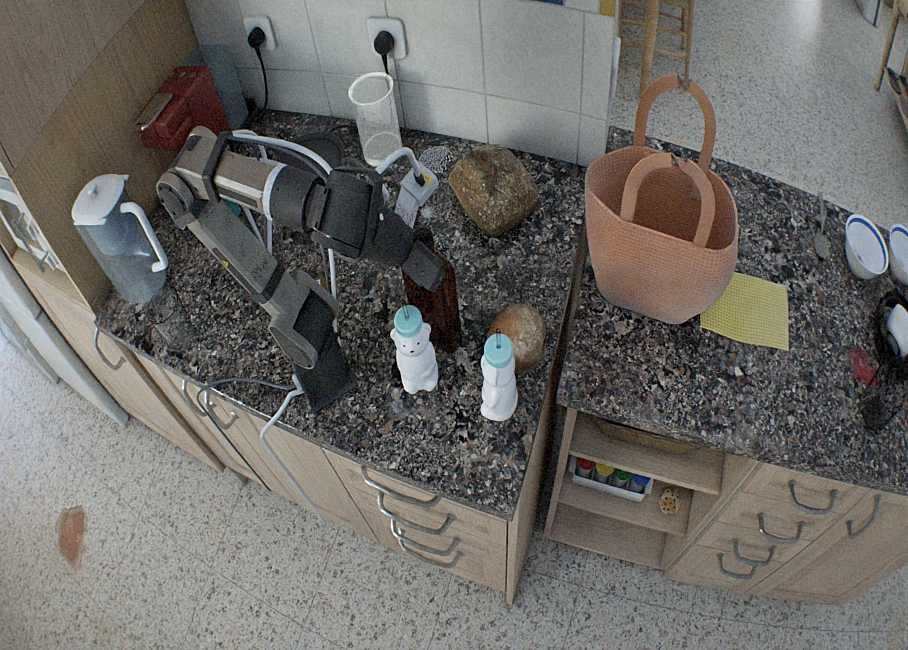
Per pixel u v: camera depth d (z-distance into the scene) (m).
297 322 0.834
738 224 1.005
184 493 1.851
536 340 0.892
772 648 1.304
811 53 2.795
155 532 1.777
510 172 1.036
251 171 0.639
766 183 1.052
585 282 0.982
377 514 1.296
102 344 1.310
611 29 0.892
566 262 1.021
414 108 1.212
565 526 1.548
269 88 1.325
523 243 1.054
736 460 0.960
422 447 0.878
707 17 3.000
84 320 1.254
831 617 1.282
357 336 0.995
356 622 1.582
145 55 1.114
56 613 1.593
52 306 1.357
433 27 1.040
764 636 1.334
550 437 1.427
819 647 1.244
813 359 0.833
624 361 0.895
